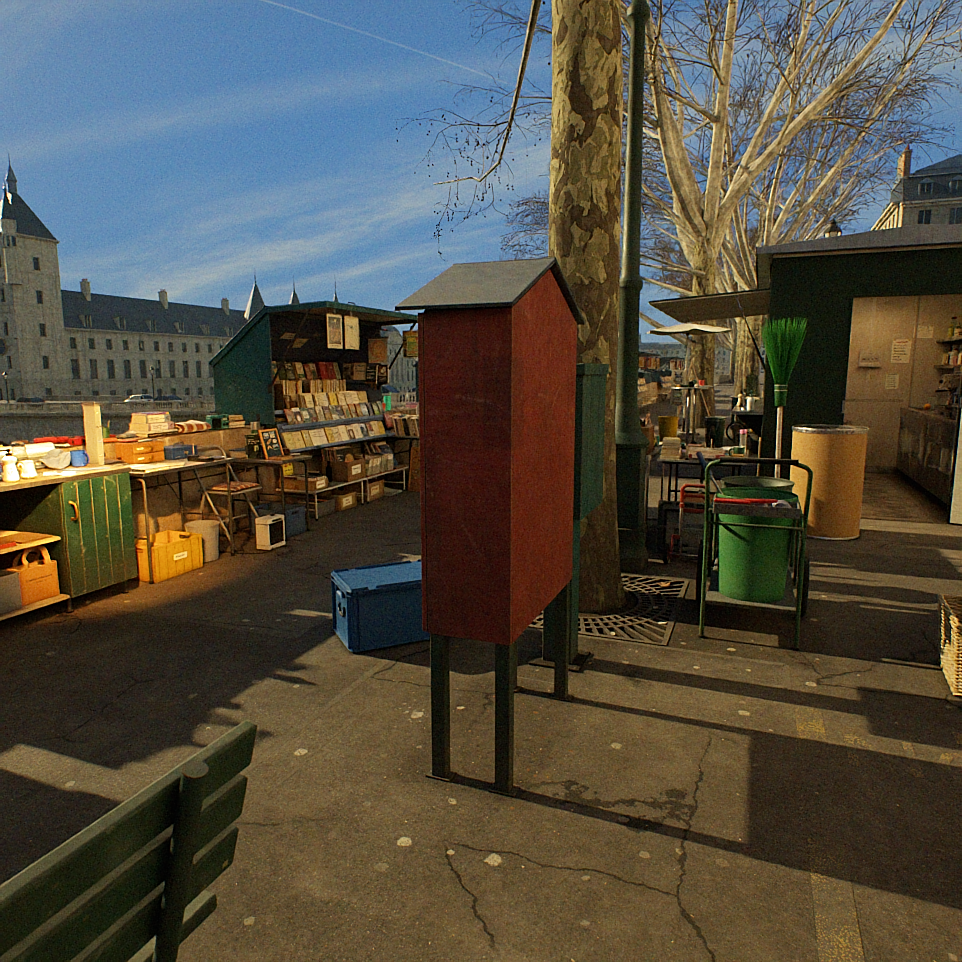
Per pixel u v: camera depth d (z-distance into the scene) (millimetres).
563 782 2372
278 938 1722
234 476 5809
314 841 2077
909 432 8577
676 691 3043
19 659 3399
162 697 2999
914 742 2621
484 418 2134
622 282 4661
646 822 2161
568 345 2664
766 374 6742
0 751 2575
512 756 2314
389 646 3541
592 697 2989
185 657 3418
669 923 1766
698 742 2625
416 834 2108
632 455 4747
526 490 2277
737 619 3921
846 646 3534
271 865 1977
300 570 4909
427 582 2292
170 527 5476
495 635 2226
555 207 3832
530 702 2945
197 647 3542
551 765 2475
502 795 2300
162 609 4110
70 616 3996
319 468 7299
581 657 3377
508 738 2269
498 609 2209
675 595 4371
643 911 1805
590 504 3178
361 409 7745
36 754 2554
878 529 6127
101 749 2586
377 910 1811
